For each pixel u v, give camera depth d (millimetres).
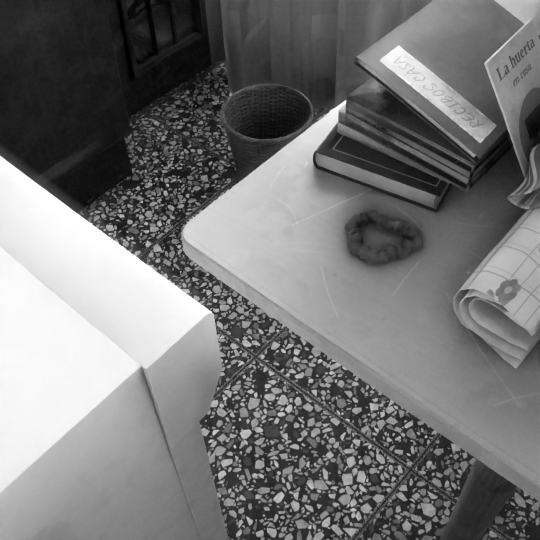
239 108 1746
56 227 583
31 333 515
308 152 818
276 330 1570
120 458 541
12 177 623
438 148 683
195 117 2038
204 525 769
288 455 1382
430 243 728
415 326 664
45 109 1506
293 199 771
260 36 1939
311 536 1278
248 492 1335
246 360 1523
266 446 1395
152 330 517
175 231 1760
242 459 1378
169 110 2062
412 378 629
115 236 1753
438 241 730
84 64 1525
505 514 1292
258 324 1581
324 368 1507
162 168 1904
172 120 2032
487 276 623
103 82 1598
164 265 1692
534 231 642
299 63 1848
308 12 1739
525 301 599
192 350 536
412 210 758
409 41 706
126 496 582
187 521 723
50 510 496
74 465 492
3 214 594
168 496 651
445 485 1335
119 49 1870
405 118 706
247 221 751
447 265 710
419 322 667
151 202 1824
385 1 1603
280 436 1409
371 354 646
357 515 1302
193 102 2083
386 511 1305
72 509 521
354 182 786
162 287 542
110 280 547
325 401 1457
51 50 1435
